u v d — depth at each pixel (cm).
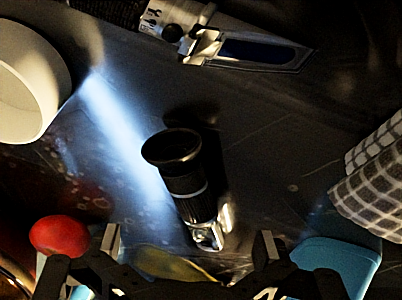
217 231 40.6
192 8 22.7
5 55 27.8
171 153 33.4
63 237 47.5
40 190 48.4
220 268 49.6
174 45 27.0
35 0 27.6
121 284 21.3
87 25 27.9
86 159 40.4
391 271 39.1
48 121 31.6
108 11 23.3
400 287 40.8
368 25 22.1
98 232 27.4
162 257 52.1
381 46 22.8
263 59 24.4
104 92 32.4
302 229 38.3
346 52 23.7
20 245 55.7
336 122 27.7
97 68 30.6
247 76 27.1
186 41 22.9
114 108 33.5
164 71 28.9
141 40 27.5
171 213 43.3
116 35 27.8
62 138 38.9
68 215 51.2
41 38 29.5
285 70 25.9
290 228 38.8
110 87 31.8
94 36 28.4
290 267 23.1
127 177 40.6
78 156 40.4
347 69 24.5
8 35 28.5
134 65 29.3
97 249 25.8
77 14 27.4
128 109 33.0
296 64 24.8
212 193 38.3
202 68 27.7
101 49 29.1
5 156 44.8
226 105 29.6
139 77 30.1
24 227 58.5
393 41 22.4
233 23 23.0
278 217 38.0
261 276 21.6
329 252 37.4
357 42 23.0
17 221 57.6
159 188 40.4
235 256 46.2
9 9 28.9
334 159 30.4
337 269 36.6
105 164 40.1
